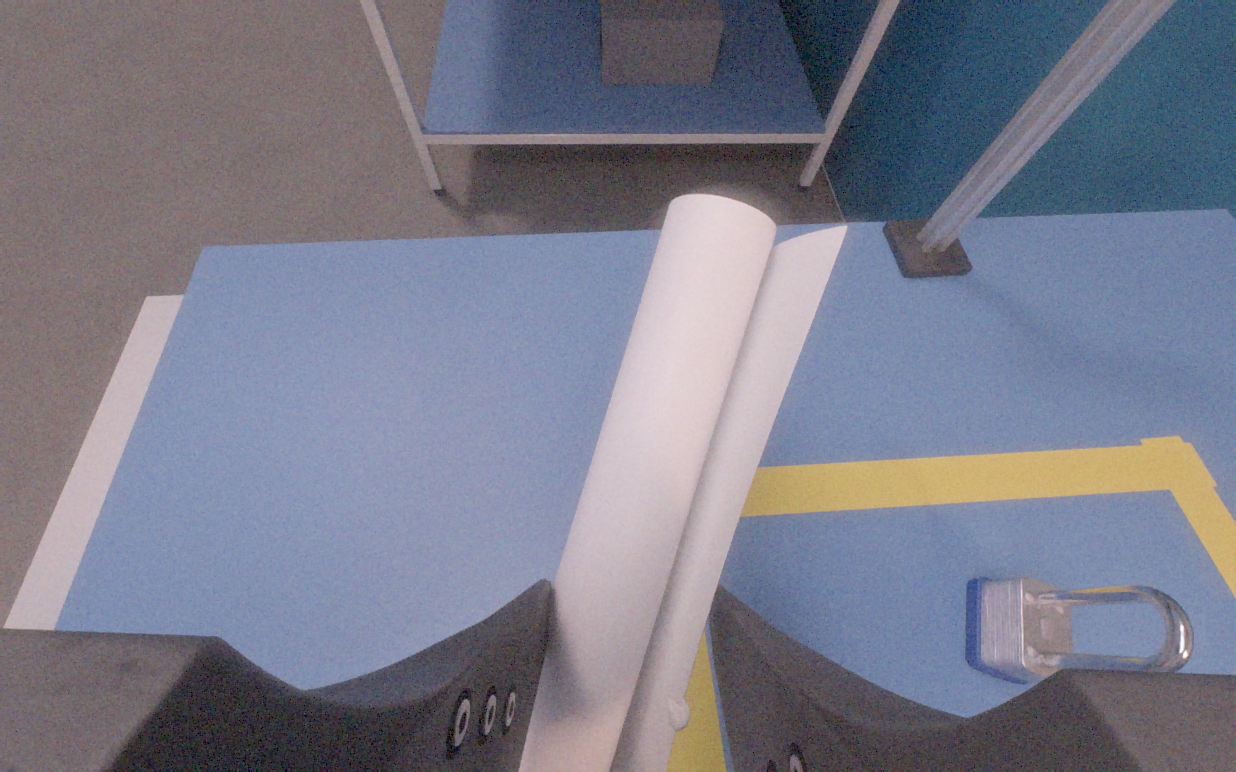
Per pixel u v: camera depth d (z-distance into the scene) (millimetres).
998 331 416
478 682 78
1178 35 696
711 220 126
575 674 124
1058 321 424
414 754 57
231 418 355
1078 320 425
